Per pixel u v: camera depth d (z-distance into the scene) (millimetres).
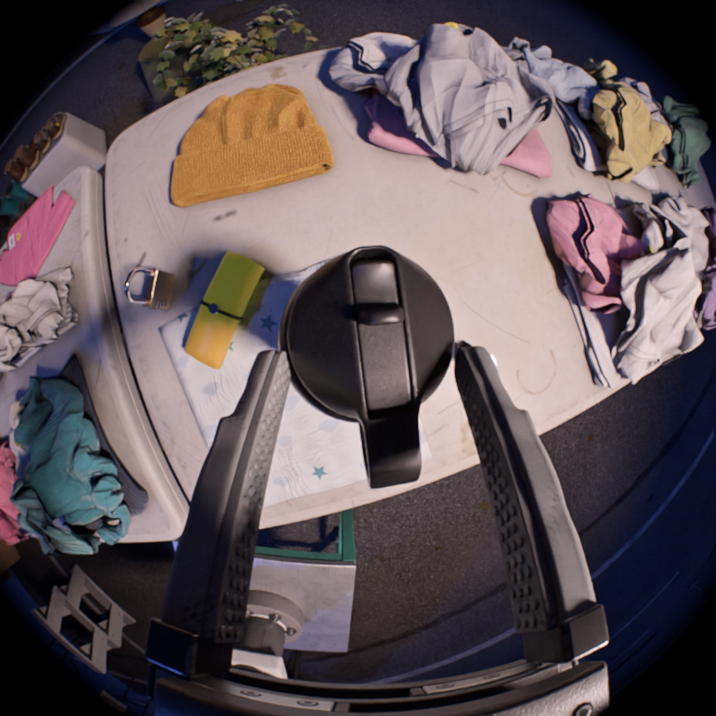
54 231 307
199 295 351
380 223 355
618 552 1259
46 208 298
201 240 343
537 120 237
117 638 857
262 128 293
